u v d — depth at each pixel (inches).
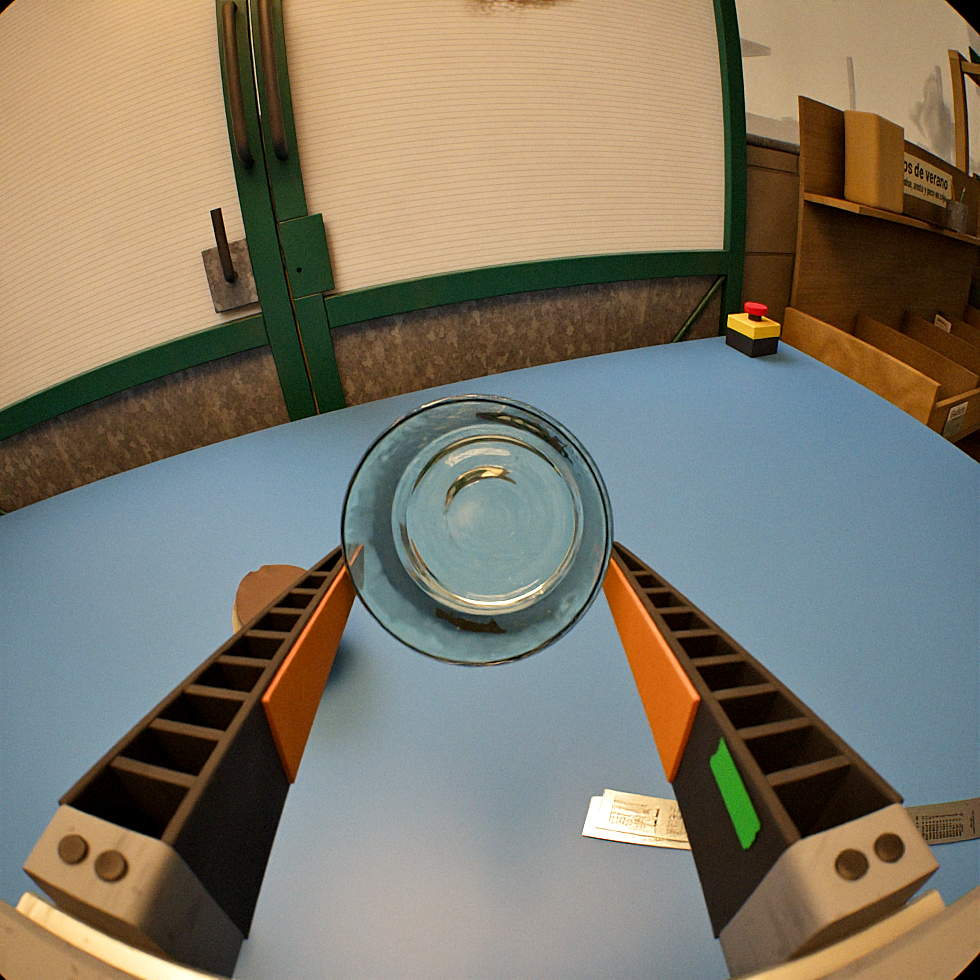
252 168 22.62
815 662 12.33
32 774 10.19
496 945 7.73
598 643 14.15
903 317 39.56
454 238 29.31
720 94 27.24
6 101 13.61
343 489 21.54
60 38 12.99
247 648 3.55
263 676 2.99
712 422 23.53
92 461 28.63
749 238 36.63
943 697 10.05
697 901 7.88
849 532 16.35
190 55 17.74
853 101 33.91
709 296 36.13
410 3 19.81
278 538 19.22
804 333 33.74
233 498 21.79
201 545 19.23
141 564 18.48
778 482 19.27
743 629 13.78
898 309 38.69
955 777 7.97
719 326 38.45
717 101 27.55
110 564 18.59
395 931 8.06
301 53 20.05
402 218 27.69
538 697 12.93
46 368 24.30
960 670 10.51
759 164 32.85
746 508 18.18
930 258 36.46
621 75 25.36
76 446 27.64
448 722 12.53
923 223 27.00
